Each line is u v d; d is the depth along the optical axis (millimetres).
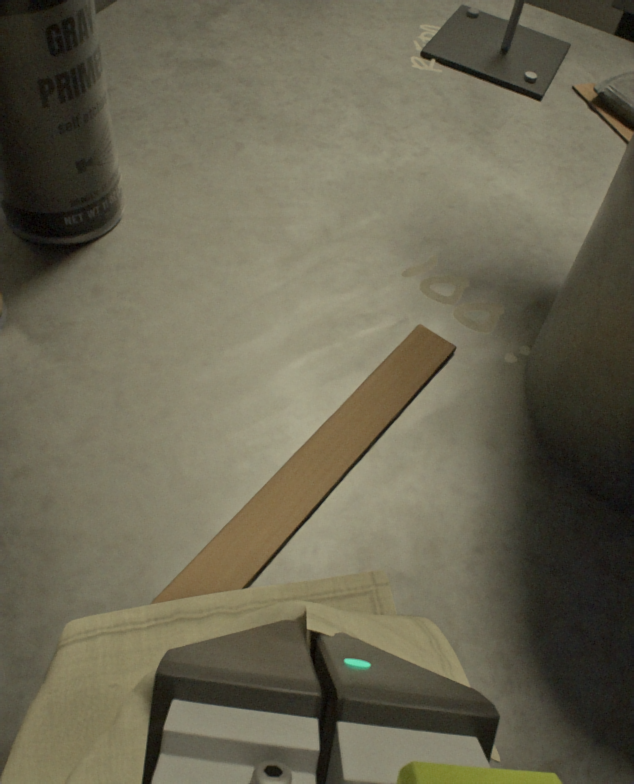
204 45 481
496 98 479
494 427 320
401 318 353
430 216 400
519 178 429
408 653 186
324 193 402
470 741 101
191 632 249
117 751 218
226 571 264
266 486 286
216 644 121
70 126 303
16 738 221
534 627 268
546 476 308
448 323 354
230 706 100
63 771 219
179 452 296
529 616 270
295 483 288
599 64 528
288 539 278
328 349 337
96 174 333
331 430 305
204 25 497
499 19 541
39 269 347
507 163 437
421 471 303
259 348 333
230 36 491
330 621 158
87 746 224
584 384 275
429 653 199
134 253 360
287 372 326
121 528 274
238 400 314
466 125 456
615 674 260
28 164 310
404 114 456
